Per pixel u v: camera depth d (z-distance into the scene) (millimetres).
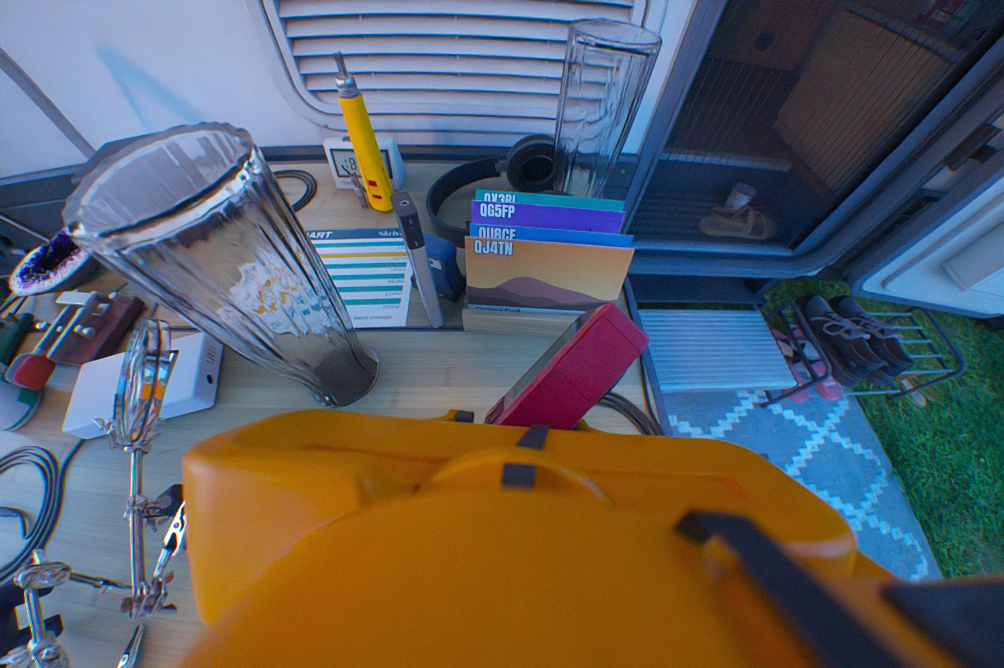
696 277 984
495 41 382
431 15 356
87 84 351
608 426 272
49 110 283
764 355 868
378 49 374
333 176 408
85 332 248
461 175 415
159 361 131
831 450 961
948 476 931
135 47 332
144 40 328
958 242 556
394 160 395
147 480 219
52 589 155
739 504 82
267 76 393
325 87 404
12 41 285
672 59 405
